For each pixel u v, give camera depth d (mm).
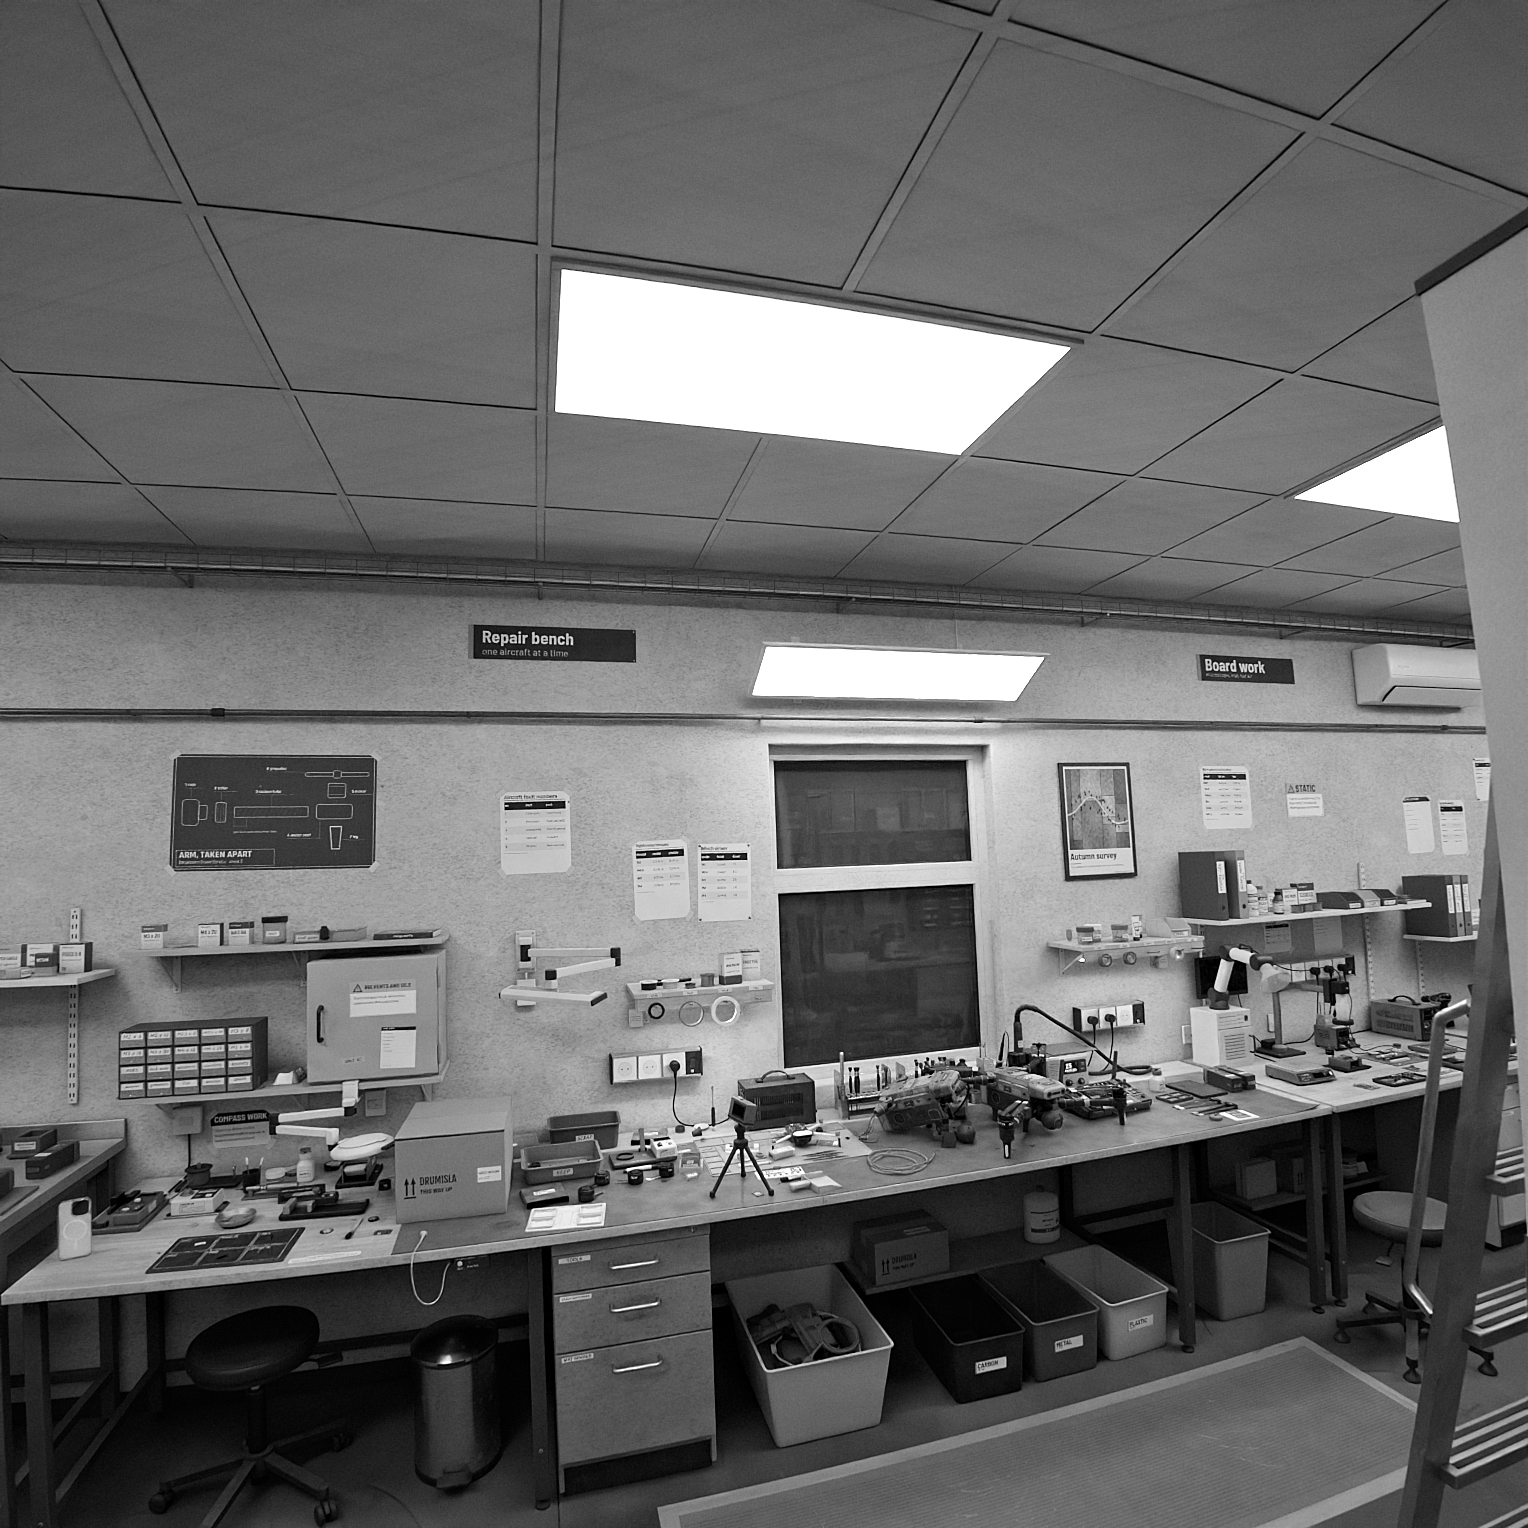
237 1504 2107
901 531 2963
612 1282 2218
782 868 3356
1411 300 1683
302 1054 2740
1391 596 3910
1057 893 3583
